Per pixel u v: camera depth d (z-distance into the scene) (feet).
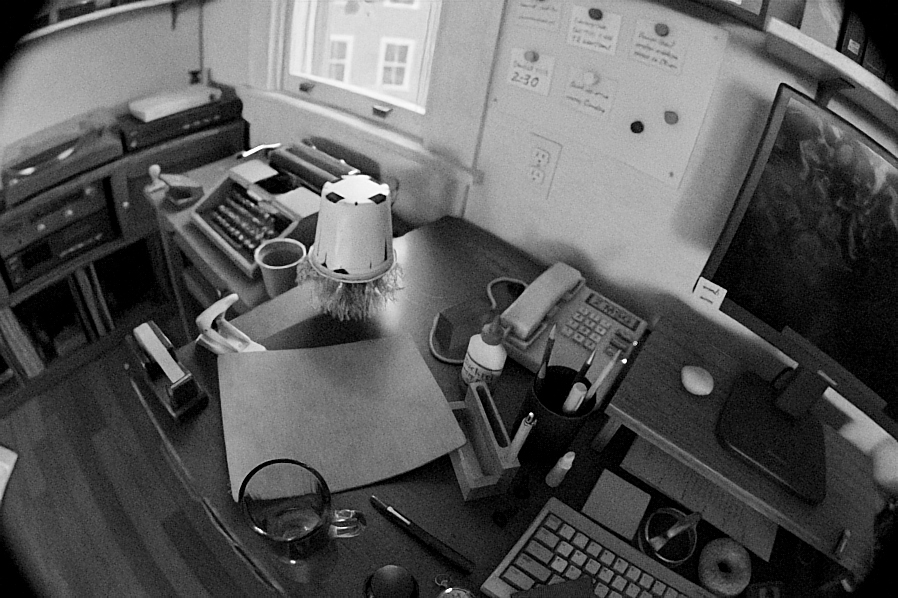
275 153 3.304
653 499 1.644
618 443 1.864
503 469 1.462
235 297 1.731
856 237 1.046
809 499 1.264
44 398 3.713
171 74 4.565
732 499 1.612
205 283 3.986
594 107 2.235
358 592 1.233
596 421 1.950
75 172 3.122
